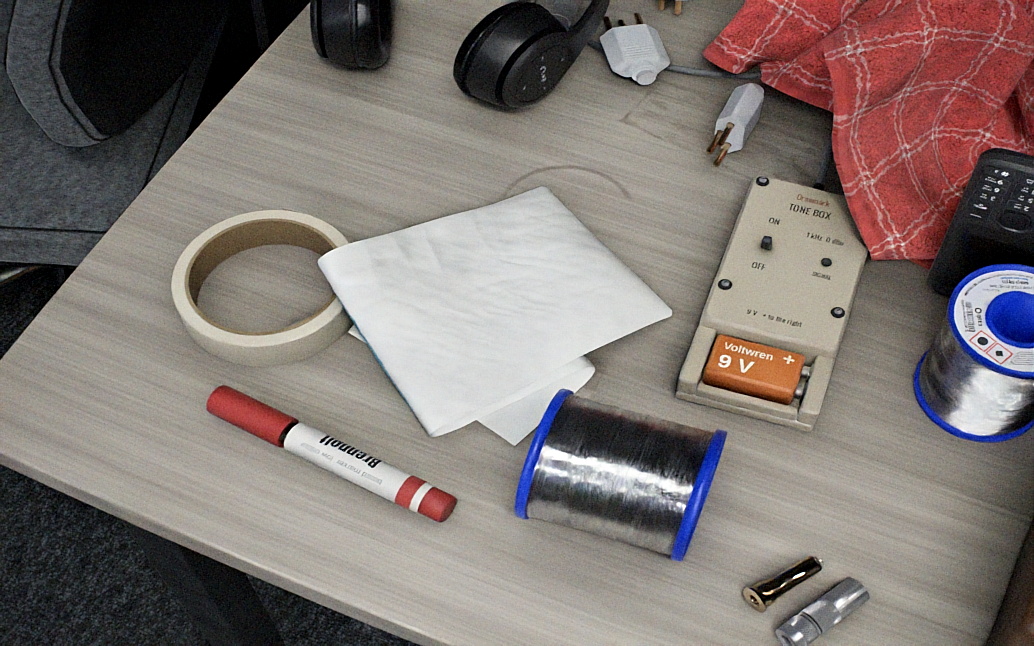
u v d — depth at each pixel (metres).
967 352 0.642
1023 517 0.671
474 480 0.690
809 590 0.652
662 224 0.781
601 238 0.776
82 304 0.755
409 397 0.696
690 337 0.737
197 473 0.693
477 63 0.785
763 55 0.826
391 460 0.697
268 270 0.766
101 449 0.702
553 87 0.825
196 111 1.334
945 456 0.692
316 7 0.807
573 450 0.626
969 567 0.656
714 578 0.657
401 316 0.710
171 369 0.729
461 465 0.695
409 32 0.874
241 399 0.699
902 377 0.720
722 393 0.698
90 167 1.178
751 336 0.709
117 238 0.781
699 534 0.670
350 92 0.844
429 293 0.723
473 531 0.673
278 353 0.719
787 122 0.825
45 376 0.728
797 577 0.645
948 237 0.702
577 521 0.636
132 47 1.037
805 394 0.691
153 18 1.047
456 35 0.871
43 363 0.733
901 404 0.711
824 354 0.701
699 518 0.675
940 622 0.640
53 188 1.161
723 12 0.882
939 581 0.652
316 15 0.807
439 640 0.642
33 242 1.146
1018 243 0.684
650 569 0.660
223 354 0.725
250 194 0.798
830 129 0.822
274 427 0.690
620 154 0.812
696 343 0.709
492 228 0.758
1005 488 0.681
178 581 0.956
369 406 0.715
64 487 0.701
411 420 0.710
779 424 0.704
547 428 0.629
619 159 0.809
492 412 0.709
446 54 0.862
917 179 0.751
